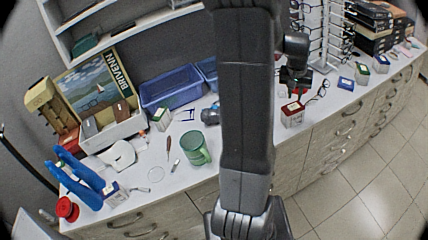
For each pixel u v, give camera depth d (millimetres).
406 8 1117
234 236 389
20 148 932
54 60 783
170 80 1114
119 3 771
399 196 1142
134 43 936
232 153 338
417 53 1026
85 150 856
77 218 696
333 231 1181
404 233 919
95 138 843
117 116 926
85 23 753
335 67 959
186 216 948
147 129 979
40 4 458
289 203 1420
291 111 773
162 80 1096
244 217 382
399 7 1203
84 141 826
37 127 932
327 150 1128
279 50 475
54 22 572
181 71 1110
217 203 410
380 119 1327
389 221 1051
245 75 268
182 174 779
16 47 612
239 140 321
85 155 923
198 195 856
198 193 845
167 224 939
